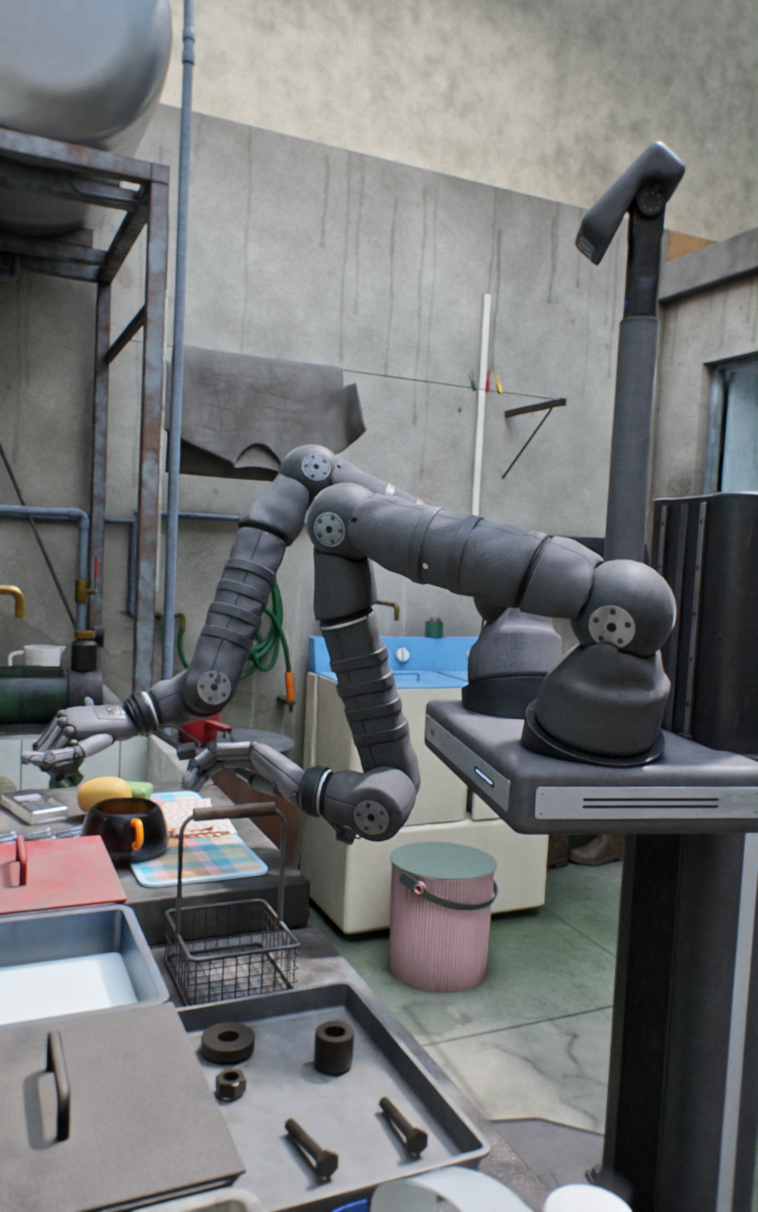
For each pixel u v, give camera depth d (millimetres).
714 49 3991
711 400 3554
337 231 3128
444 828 2903
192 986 965
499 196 3380
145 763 1975
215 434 2627
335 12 3269
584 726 1004
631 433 1186
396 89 3389
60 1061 520
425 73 3432
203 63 3091
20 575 2789
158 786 1560
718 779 1021
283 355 3083
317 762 3079
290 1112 756
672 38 3893
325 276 3123
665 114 3909
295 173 3050
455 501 3404
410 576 1080
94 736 1209
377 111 3365
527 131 3635
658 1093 1233
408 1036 887
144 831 1169
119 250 2442
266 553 1287
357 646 1153
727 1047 1156
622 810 1001
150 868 1154
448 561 1038
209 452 2618
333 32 3271
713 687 1152
